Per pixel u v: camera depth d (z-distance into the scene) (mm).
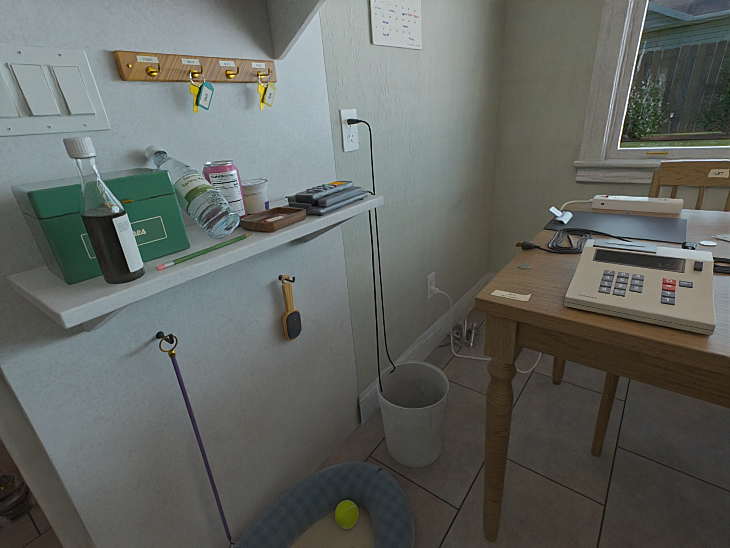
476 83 1727
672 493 1148
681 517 1086
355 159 1162
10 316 595
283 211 795
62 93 588
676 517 1087
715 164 1199
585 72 1726
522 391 1569
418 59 1331
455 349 1861
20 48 549
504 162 2067
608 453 1280
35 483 716
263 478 1100
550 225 1137
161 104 706
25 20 553
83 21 601
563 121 1839
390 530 971
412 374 1382
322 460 1316
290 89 925
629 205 1217
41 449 711
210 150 794
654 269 723
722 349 567
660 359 641
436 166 1576
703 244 923
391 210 1371
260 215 761
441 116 1532
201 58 734
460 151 1728
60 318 452
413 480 1234
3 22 537
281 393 1094
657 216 1148
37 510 1254
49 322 634
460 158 1742
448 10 1426
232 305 906
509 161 2050
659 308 631
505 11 1826
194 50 735
